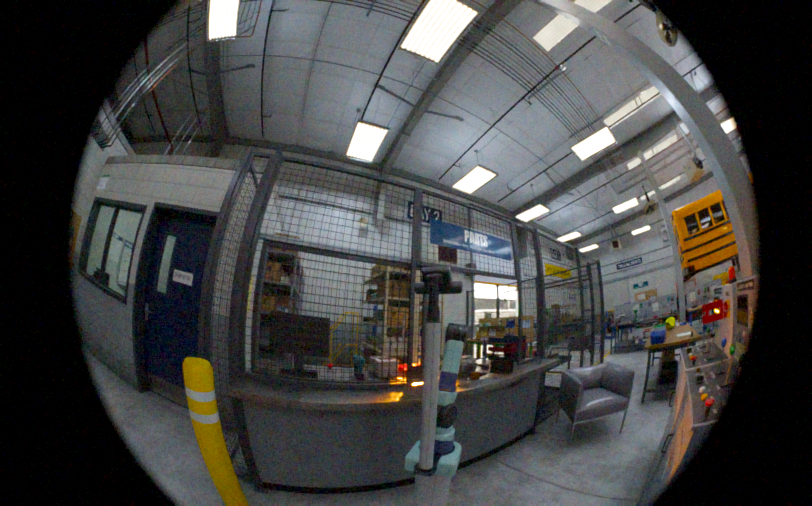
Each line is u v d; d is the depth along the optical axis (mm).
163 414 559
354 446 984
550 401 2048
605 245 10249
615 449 721
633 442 642
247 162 1125
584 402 1330
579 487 527
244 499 316
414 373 1371
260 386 806
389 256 1456
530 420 1652
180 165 1336
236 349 862
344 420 1024
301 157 5901
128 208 863
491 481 969
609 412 1082
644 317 3661
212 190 1552
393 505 751
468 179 5654
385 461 1020
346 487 841
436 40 2115
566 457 981
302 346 1180
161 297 1134
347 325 5435
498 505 659
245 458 619
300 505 548
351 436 1003
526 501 618
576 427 1432
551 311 9581
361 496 813
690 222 3477
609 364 1617
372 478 931
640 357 2820
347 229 6085
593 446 950
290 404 761
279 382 938
